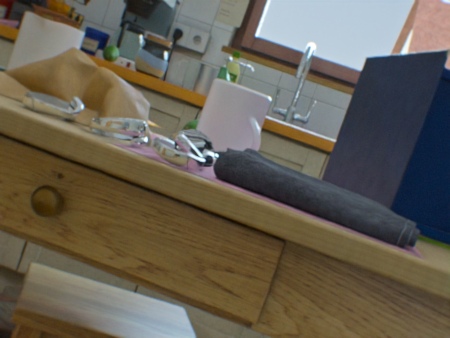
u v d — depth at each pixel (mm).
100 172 866
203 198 808
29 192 877
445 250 1111
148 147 1040
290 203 857
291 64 3255
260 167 870
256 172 865
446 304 818
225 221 842
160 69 2737
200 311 2643
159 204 853
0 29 2737
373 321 829
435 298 820
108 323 1302
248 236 837
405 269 775
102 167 826
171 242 851
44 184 874
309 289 840
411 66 1103
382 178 1069
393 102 1122
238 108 1379
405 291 824
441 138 1139
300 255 842
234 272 839
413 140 1014
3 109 844
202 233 845
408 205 1136
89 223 866
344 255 784
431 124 1124
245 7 3217
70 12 2901
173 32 3221
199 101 2623
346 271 834
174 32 3197
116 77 1080
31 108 933
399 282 825
